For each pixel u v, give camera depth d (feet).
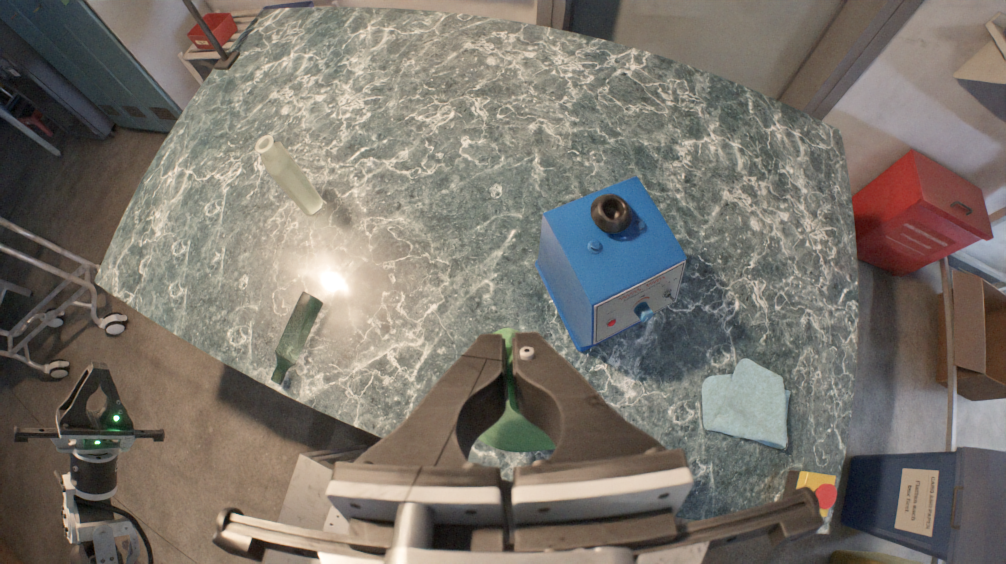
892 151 3.318
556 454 0.344
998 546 1.629
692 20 3.783
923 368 3.837
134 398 4.364
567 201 2.267
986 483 1.842
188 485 3.980
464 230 2.242
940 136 2.752
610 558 0.235
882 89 2.762
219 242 2.320
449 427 0.385
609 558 0.235
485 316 2.087
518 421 0.899
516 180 2.324
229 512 0.324
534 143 2.401
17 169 6.341
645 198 1.636
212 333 2.128
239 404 4.320
